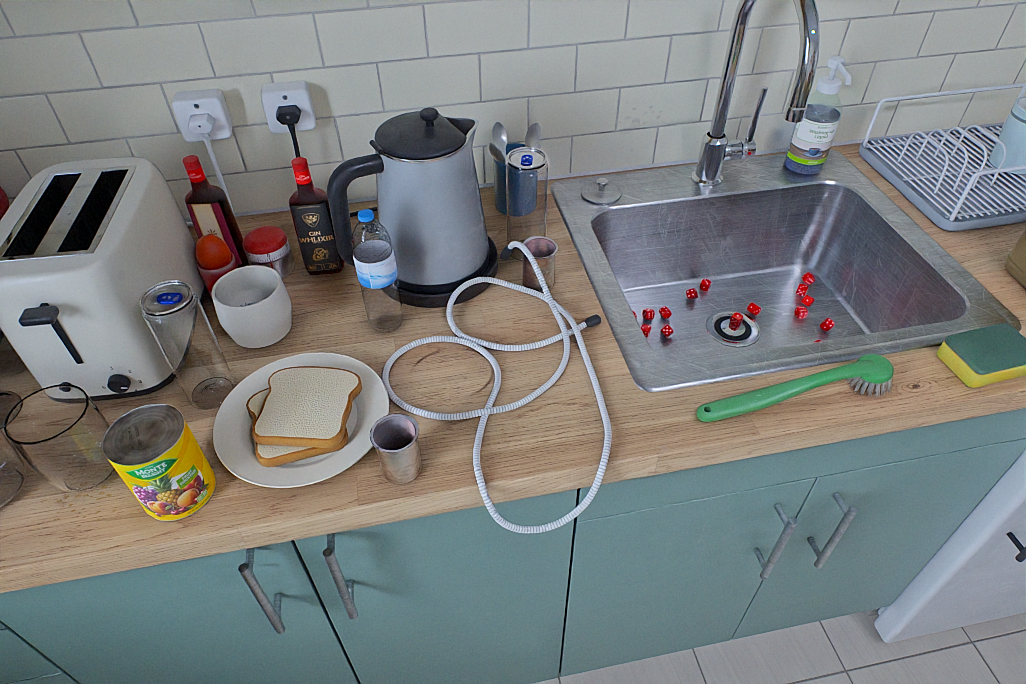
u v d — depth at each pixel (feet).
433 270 3.028
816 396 2.733
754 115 3.626
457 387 2.788
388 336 3.003
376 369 2.864
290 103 3.207
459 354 2.920
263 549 2.691
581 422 2.654
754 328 3.811
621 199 3.727
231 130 3.274
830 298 3.987
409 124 2.837
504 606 3.478
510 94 3.505
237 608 2.967
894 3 3.576
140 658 3.104
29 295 2.365
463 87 3.431
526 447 2.572
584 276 3.279
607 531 3.144
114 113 3.187
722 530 3.369
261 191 3.605
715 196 3.756
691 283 4.096
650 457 2.541
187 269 2.997
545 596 3.491
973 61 3.918
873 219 3.664
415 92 3.400
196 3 2.941
